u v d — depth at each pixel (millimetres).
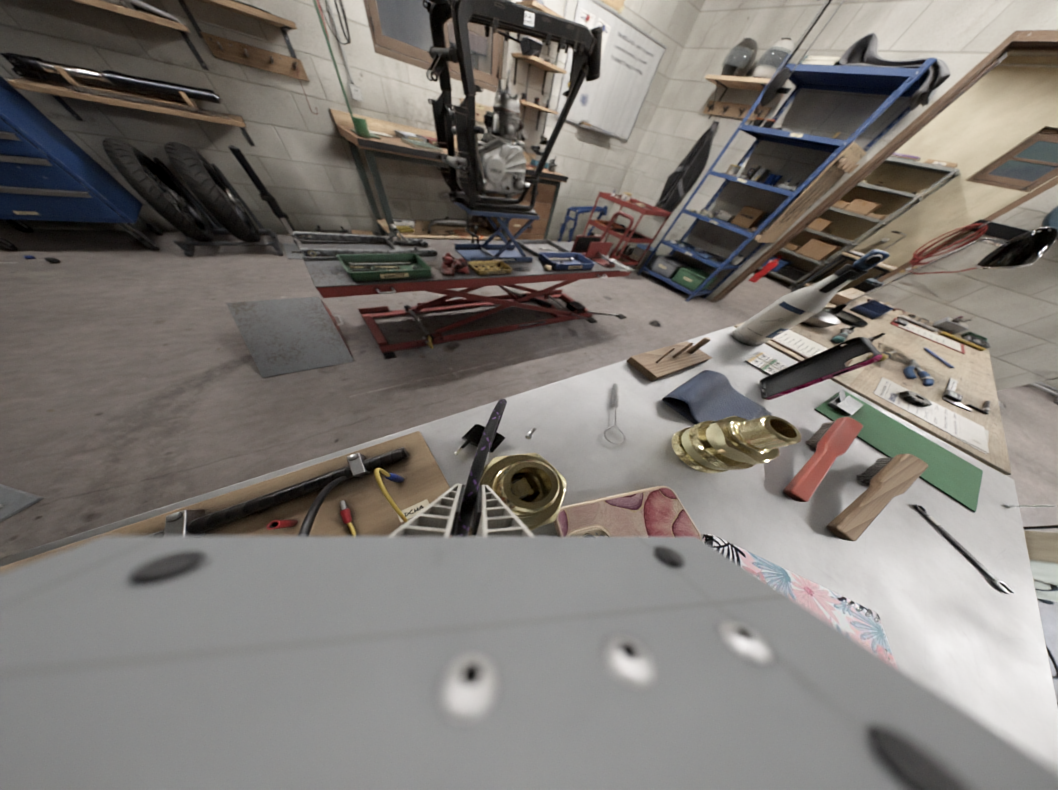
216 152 1606
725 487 296
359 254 1005
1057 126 2413
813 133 1910
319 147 1782
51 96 1245
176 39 1261
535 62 1806
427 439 266
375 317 1556
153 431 901
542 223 2599
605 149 2705
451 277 1115
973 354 879
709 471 296
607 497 251
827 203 2029
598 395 364
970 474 399
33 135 1139
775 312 504
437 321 1681
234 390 1068
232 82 1426
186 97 1298
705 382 399
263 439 954
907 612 238
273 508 189
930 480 371
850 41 1642
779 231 2190
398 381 1269
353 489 208
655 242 3188
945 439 465
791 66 1636
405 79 1693
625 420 340
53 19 1112
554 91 2096
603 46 1984
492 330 1646
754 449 249
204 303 1385
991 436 502
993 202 2789
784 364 537
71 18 1125
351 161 1915
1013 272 1569
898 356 719
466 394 1295
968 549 301
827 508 303
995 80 2525
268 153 1703
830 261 3899
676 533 238
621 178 3103
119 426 891
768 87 1188
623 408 355
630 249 3341
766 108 2019
